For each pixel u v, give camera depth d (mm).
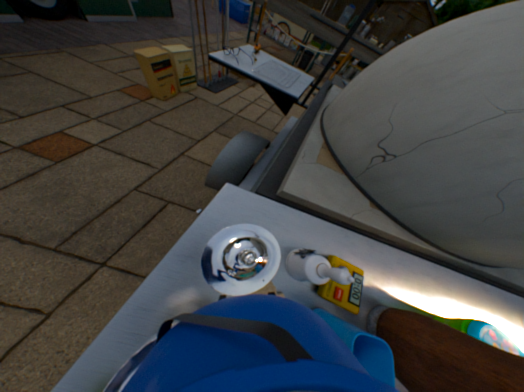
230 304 56
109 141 1272
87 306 770
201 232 267
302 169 444
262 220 316
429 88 319
